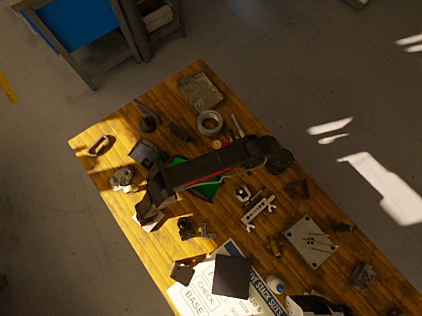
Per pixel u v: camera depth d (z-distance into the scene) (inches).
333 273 32.28
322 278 32.10
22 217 68.00
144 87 81.52
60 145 75.01
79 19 61.27
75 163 73.05
